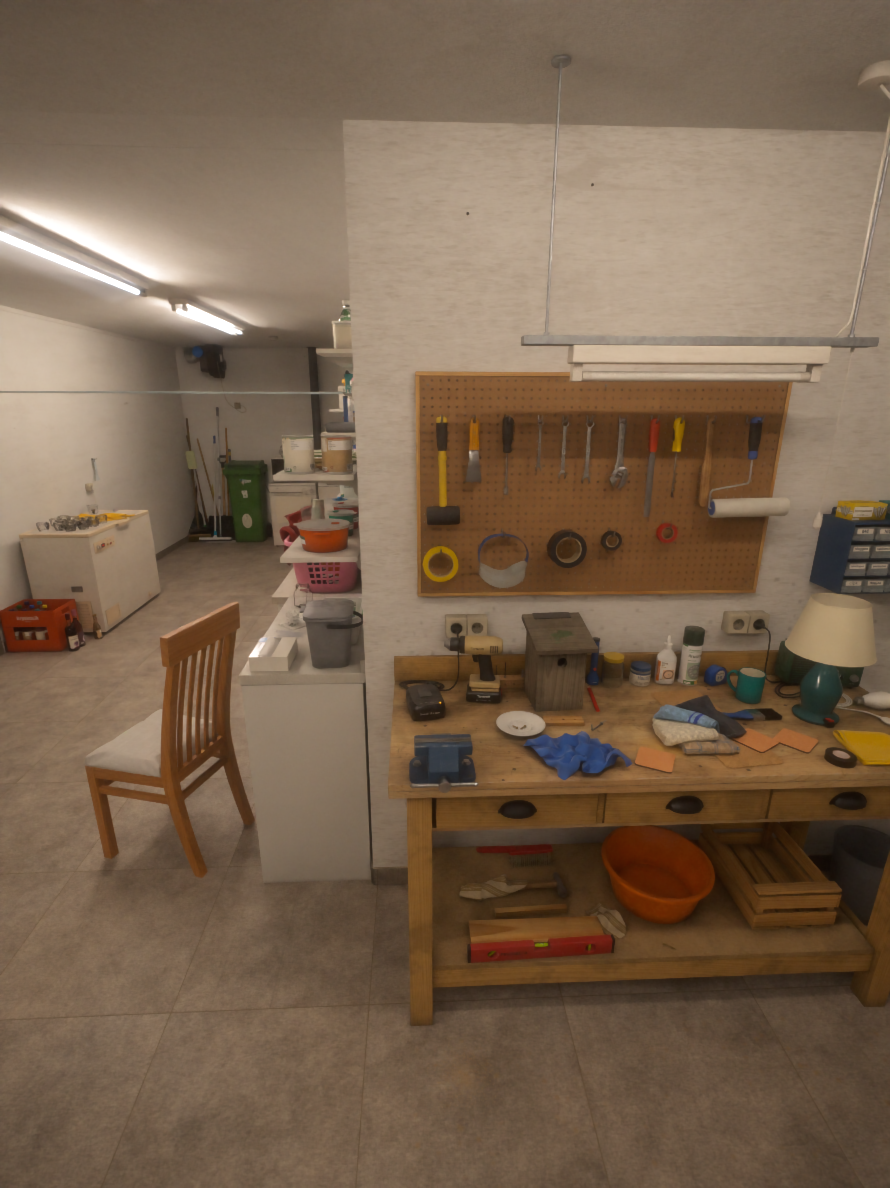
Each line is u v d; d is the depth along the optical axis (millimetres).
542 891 2046
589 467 1863
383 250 1671
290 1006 1880
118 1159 1500
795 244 1713
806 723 1793
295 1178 1463
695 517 1929
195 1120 1581
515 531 1916
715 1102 1625
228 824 2693
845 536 1866
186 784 2976
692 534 1946
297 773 2213
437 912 1960
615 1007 1879
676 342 1471
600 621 2053
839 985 1955
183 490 8113
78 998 1904
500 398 1787
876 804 1633
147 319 5278
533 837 2325
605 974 1815
